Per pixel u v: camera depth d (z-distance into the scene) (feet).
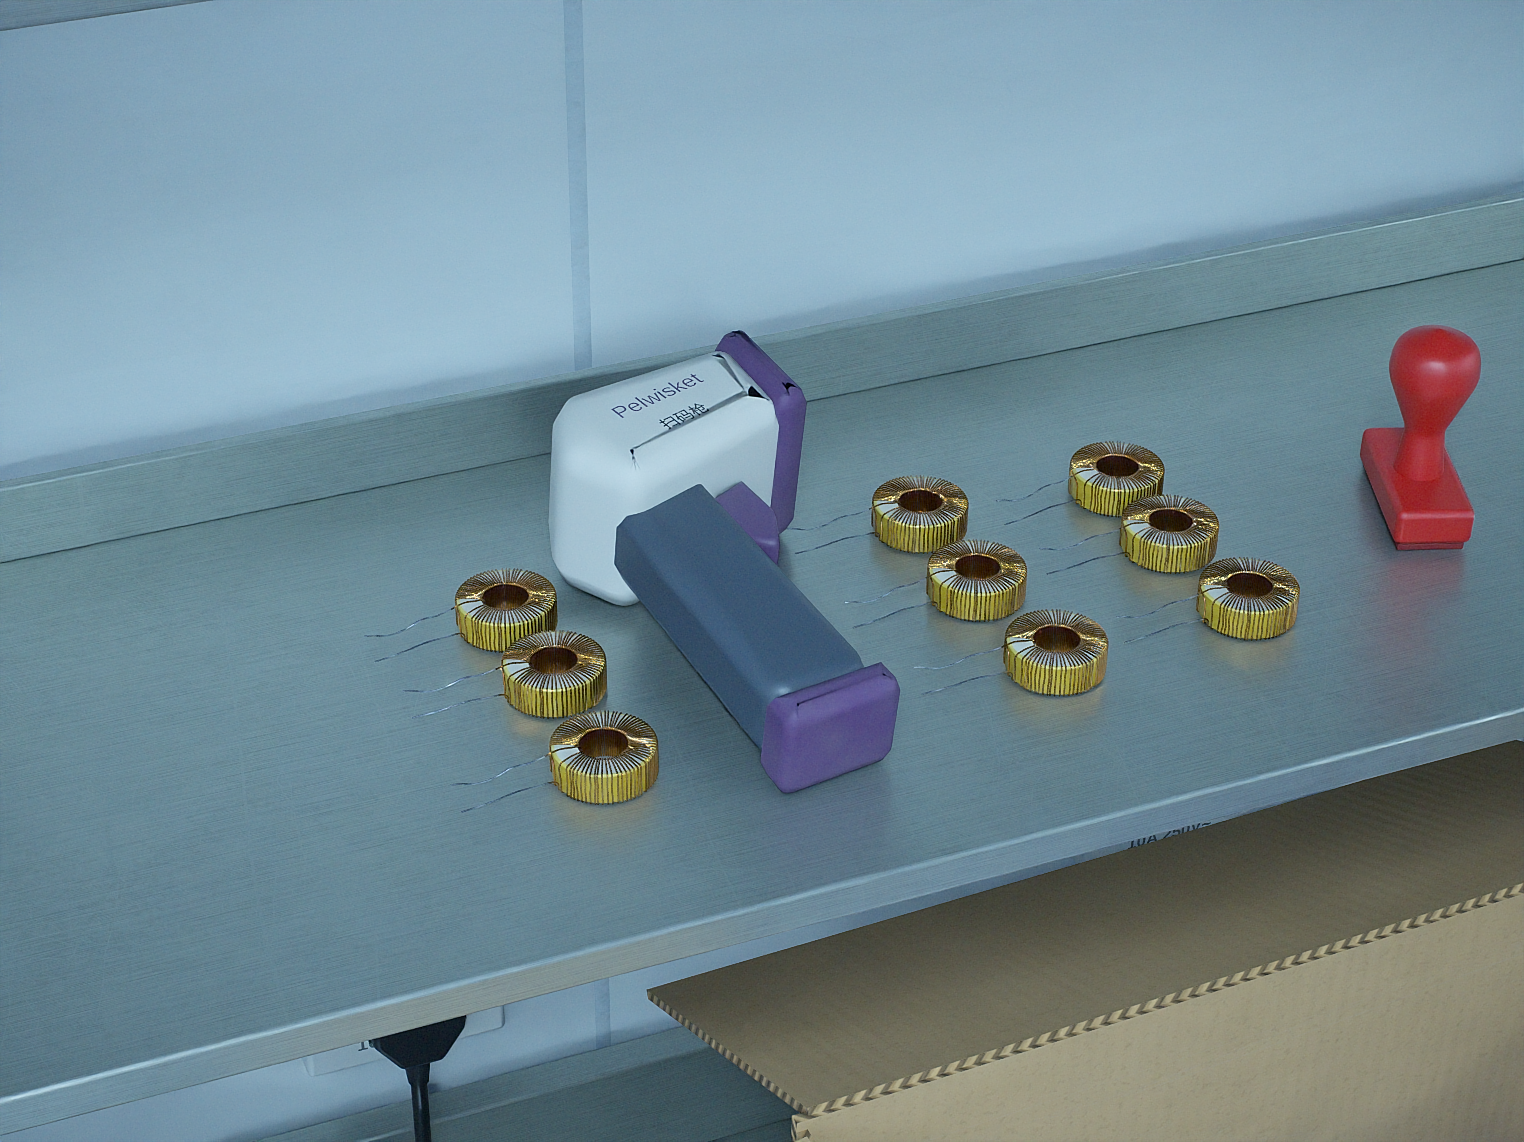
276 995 2.673
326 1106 4.079
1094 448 3.412
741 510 3.137
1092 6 3.572
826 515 3.362
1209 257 3.698
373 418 3.349
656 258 3.528
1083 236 3.760
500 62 3.304
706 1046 4.171
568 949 2.730
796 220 3.576
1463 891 3.408
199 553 3.284
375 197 3.336
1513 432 3.533
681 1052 4.159
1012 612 3.195
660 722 3.027
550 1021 4.157
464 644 3.141
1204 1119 3.371
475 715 3.034
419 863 2.833
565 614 3.190
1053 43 3.580
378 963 2.711
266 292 3.348
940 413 3.557
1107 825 2.912
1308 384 3.625
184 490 3.303
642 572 3.070
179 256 3.281
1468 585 3.254
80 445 3.363
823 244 3.611
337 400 3.463
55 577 3.241
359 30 3.216
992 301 3.602
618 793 2.902
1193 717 3.043
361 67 3.241
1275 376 3.641
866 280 3.666
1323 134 3.821
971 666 3.116
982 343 3.631
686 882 2.813
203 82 3.179
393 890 2.799
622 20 3.335
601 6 3.315
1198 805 2.948
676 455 3.095
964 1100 3.170
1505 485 3.431
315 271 3.358
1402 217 3.796
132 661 3.109
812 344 3.531
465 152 3.349
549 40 3.313
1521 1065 3.587
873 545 3.311
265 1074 4.002
